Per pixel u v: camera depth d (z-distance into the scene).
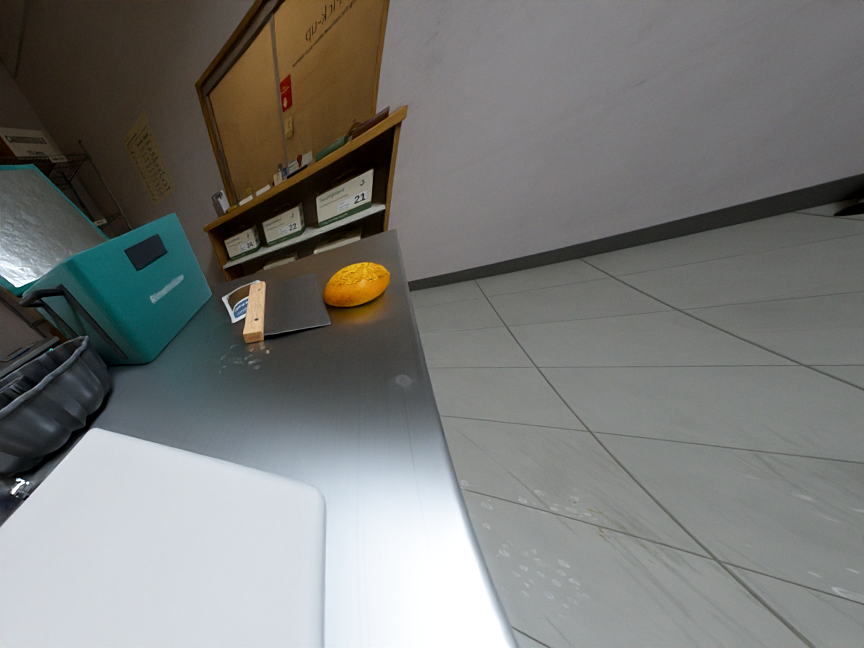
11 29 1.537
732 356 0.760
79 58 1.471
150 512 0.134
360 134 0.988
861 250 0.870
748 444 0.639
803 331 0.764
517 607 0.553
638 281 1.007
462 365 1.000
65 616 0.113
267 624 0.082
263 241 1.710
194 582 0.099
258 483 0.119
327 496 0.131
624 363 0.816
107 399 0.364
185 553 0.109
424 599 0.094
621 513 0.604
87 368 0.309
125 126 1.588
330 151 1.054
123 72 1.410
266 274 0.507
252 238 1.511
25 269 0.443
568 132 1.000
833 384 0.681
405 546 0.105
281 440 0.171
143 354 0.389
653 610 0.522
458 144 1.084
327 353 0.223
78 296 0.331
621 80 0.926
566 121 0.988
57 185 1.883
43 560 0.142
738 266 0.935
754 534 0.558
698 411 0.695
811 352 0.730
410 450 0.132
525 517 0.635
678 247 1.060
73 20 1.381
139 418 0.280
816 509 0.568
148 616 0.098
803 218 0.991
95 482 0.175
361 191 1.123
